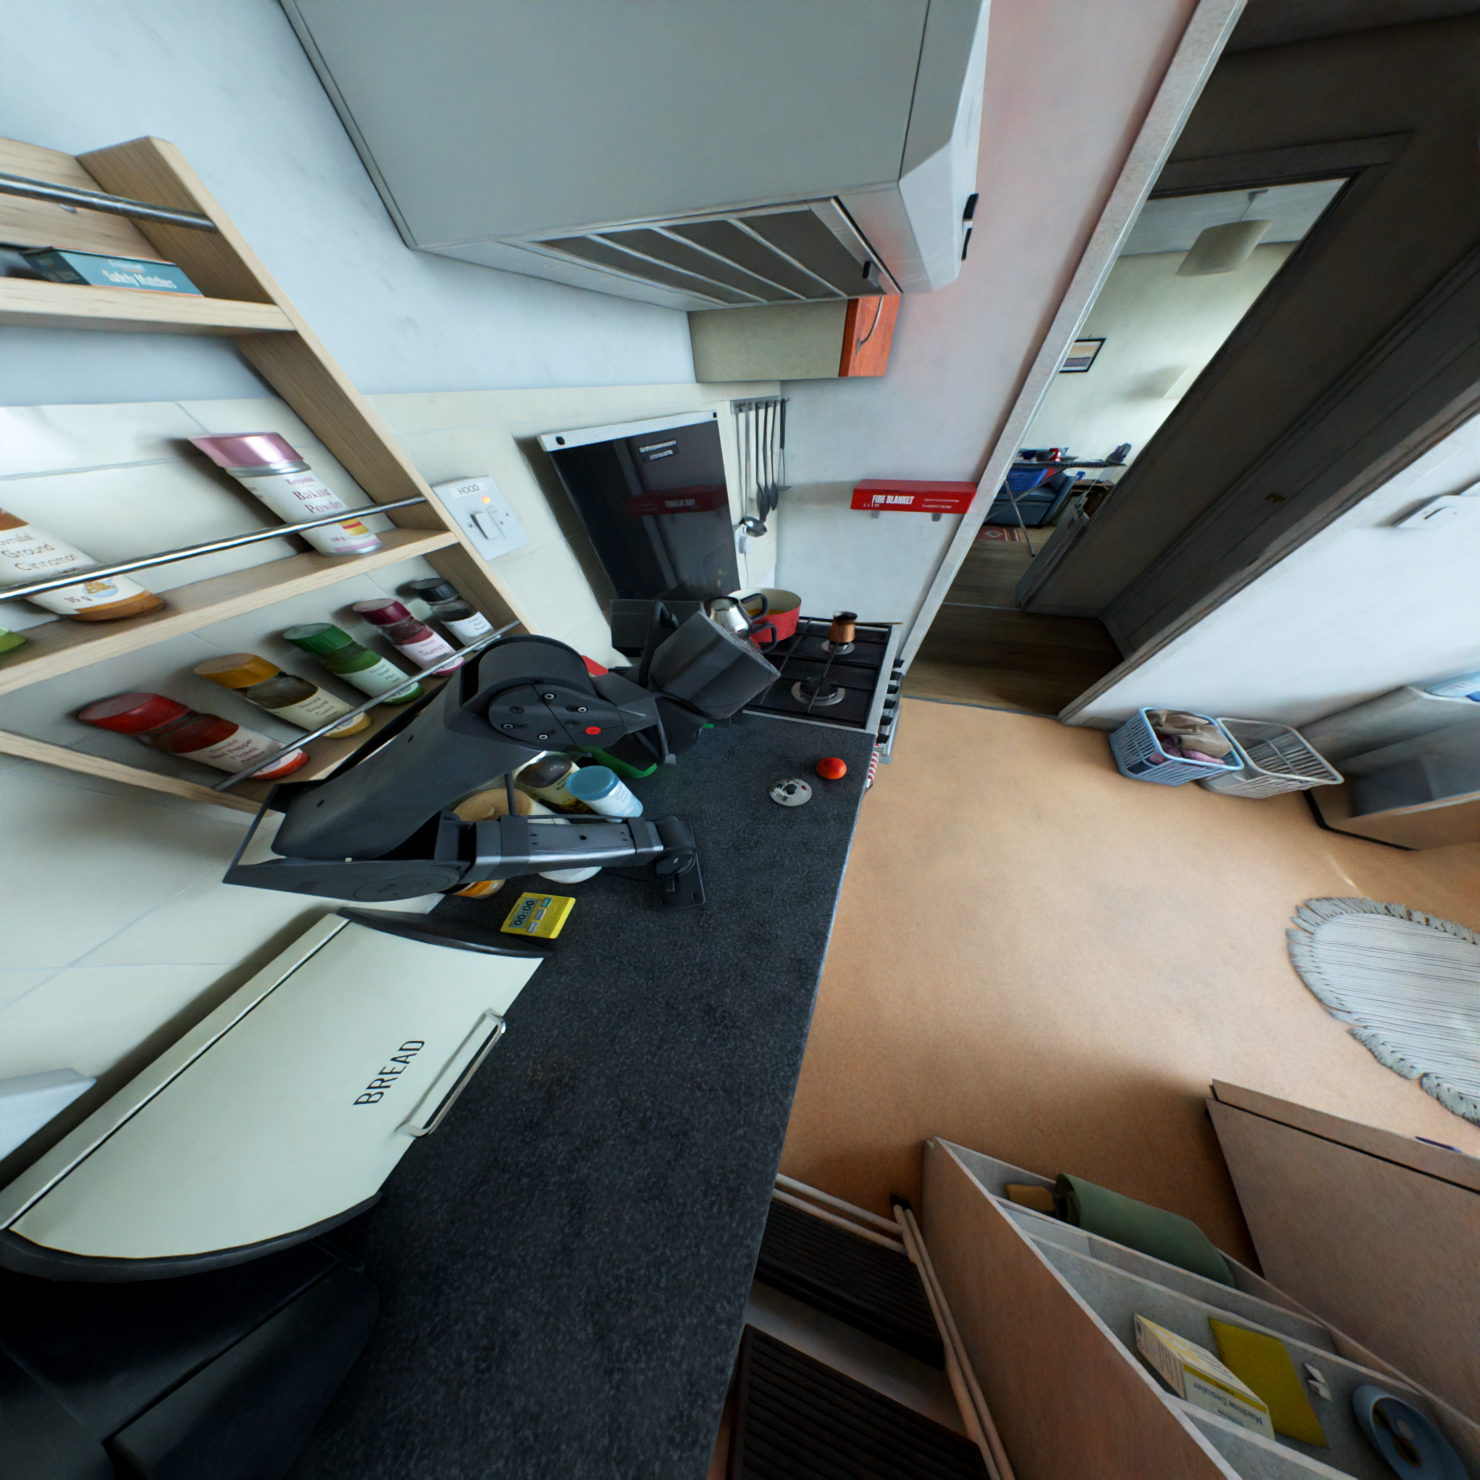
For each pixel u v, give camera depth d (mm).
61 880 262
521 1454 263
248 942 367
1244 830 1505
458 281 364
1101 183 711
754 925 515
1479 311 1250
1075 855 1444
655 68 227
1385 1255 629
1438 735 1323
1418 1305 588
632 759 261
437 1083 379
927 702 2139
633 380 598
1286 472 1741
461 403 391
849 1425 445
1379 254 1363
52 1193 258
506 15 225
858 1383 488
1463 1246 570
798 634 1065
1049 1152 896
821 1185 867
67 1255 244
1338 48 1114
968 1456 445
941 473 1171
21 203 189
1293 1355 518
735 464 984
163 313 200
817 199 259
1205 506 2094
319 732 315
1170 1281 615
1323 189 2072
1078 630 2693
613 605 253
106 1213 256
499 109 254
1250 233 2117
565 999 458
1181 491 2065
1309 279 1439
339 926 381
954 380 988
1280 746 1624
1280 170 1277
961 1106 956
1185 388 3520
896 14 198
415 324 345
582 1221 336
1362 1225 659
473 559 385
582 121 249
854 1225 764
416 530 362
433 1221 338
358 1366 288
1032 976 1158
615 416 578
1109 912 1289
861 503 1161
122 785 273
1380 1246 636
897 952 1215
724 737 789
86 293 181
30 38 186
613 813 591
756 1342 503
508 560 491
